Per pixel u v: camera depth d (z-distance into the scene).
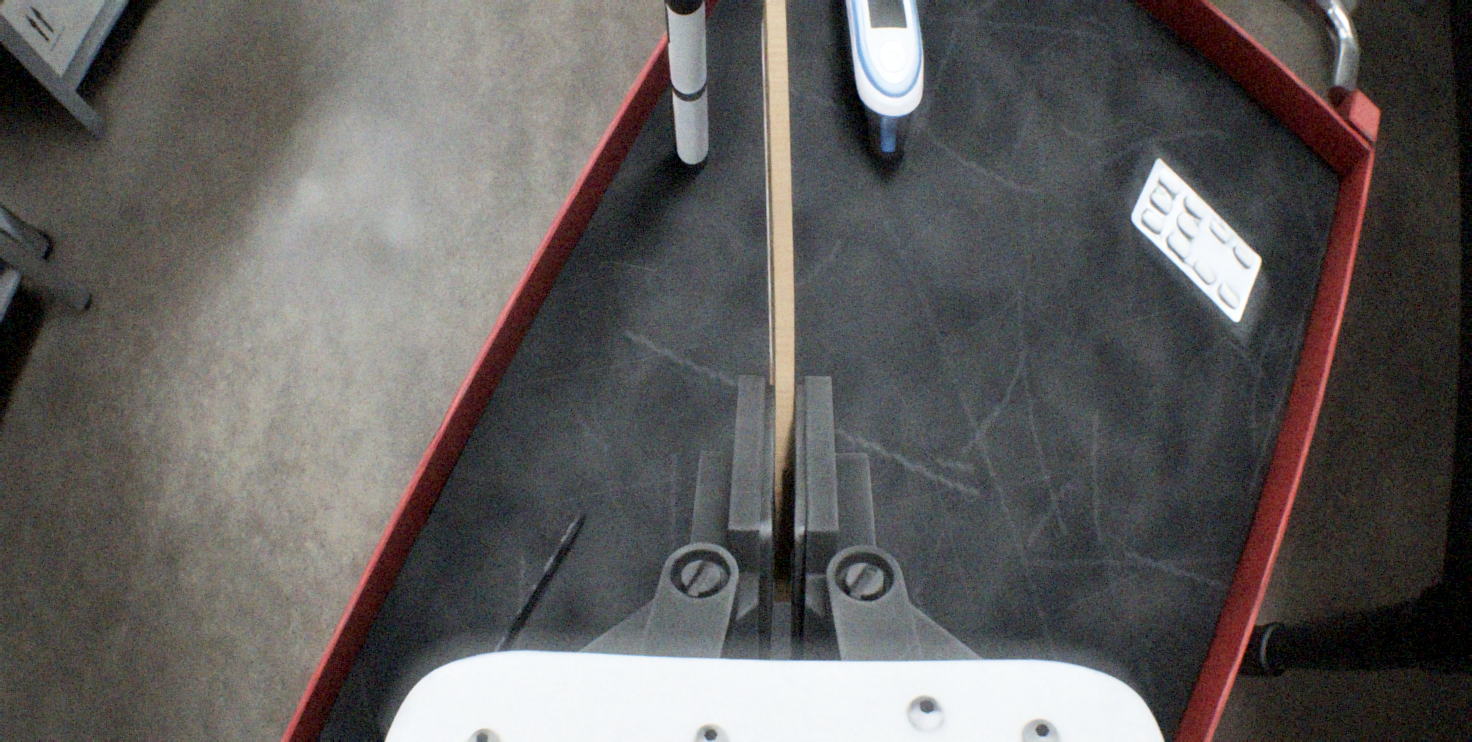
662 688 0.109
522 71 1.483
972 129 0.563
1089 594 0.500
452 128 1.461
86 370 1.371
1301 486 1.329
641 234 0.547
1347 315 1.395
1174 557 0.504
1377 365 1.375
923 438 0.521
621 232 0.547
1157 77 0.574
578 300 0.538
